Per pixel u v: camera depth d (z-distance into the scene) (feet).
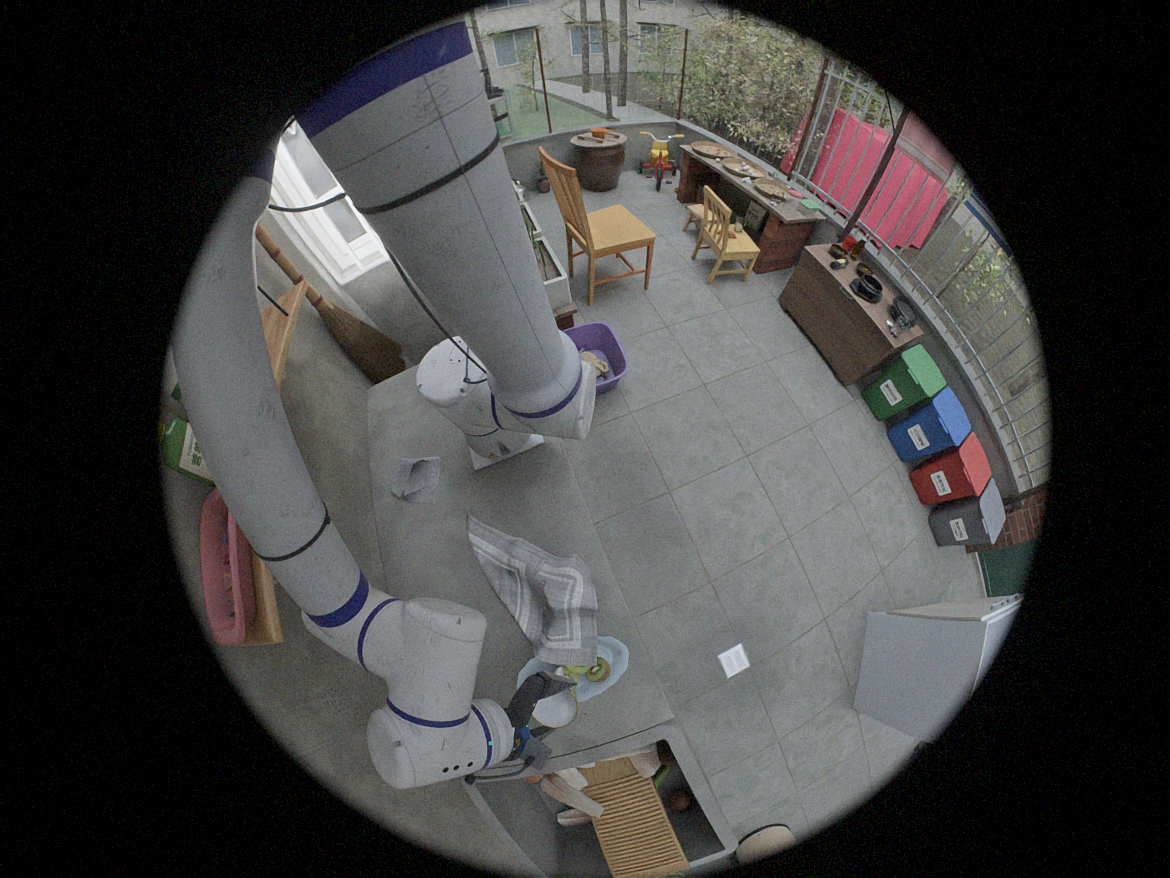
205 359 0.296
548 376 1.328
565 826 1.828
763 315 6.355
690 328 6.223
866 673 3.356
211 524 0.722
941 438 3.774
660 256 7.182
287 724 0.620
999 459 3.102
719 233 6.043
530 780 1.953
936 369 4.028
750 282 6.786
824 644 3.827
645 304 6.517
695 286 6.723
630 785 1.871
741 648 3.943
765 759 3.128
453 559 2.189
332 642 0.756
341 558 0.758
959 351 3.735
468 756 0.719
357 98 0.201
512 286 0.791
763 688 3.667
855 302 4.409
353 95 0.191
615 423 5.442
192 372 0.274
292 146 2.794
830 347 5.498
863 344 4.660
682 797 1.864
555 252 7.380
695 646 4.022
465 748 0.731
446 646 0.802
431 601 0.972
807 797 2.574
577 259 7.219
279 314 1.328
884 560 4.237
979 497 3.123
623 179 9.068
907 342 4.092
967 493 3.326
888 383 4.677
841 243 5.083
